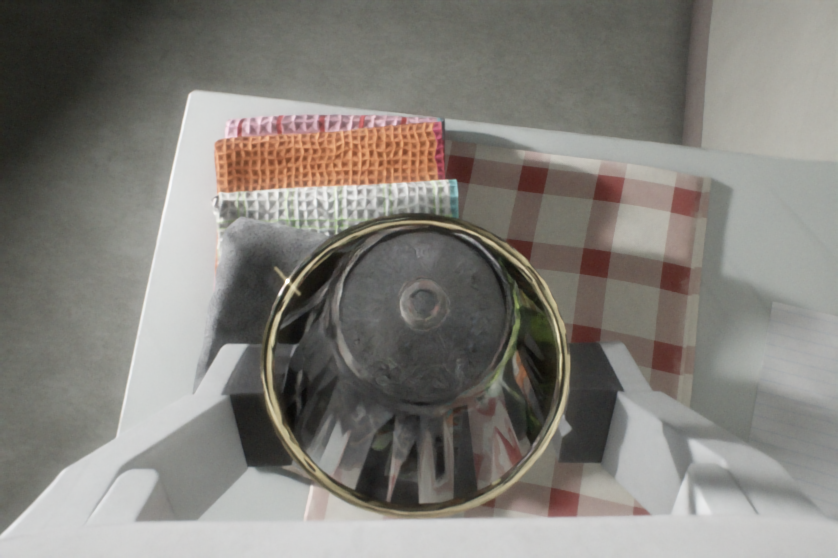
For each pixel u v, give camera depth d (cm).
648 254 32.2
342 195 29.6
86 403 105.9
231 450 9.0
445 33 114.0
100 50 116.7
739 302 31.9
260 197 30.0
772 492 6.8
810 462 30.5
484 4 114.6
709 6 103.9
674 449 7.9
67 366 107.1
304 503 31.3
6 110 115.3
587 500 30.4
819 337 31.4
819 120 66.1
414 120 33.0
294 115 33.4
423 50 113.7
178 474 8.0
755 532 5.5
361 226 7.8
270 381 8.0
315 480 8.1
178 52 115.9
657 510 8.6
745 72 85.7
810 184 32.8
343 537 5.4
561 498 30.5
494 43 113.2
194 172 34.5
